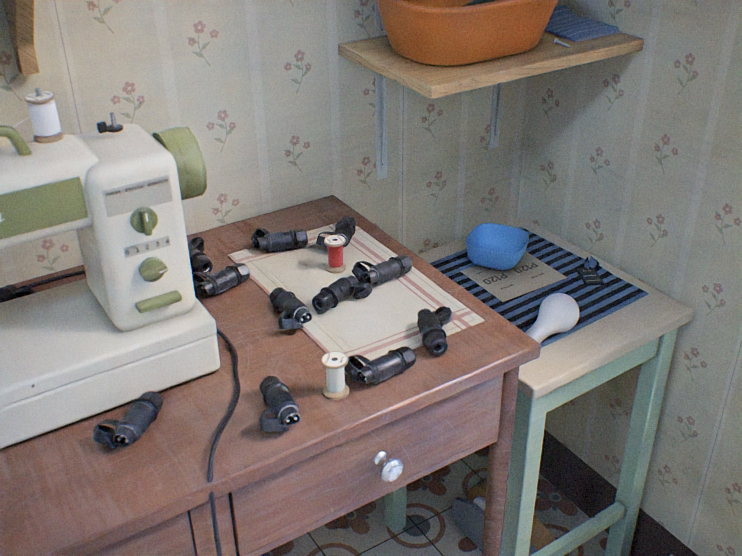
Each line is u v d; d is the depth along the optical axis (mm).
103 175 845
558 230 1607
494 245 1507
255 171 1324
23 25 1001
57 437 910
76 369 892
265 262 1226
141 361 933
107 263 892
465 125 1521
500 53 1217
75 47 1095
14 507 824
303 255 1242
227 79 1231
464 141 1537
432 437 1030
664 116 1317
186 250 936
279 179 1355
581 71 1439
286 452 888
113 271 897
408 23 1168
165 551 869
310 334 1068
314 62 1297
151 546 856
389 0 1158
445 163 1535
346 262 1224
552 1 1207
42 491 842
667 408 1497
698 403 1430
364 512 1806
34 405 883
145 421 900
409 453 1019
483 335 1065
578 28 1333
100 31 1104
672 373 1462
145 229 875
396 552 1714
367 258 1233
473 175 1587
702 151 1276
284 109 1304
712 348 1370
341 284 1118
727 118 1222
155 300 925
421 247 1595
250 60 1237
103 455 886
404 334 1068
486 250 1418
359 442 960
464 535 1750
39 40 1068
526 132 1604
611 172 1447
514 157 1625
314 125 1347
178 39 1165
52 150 859
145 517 818
